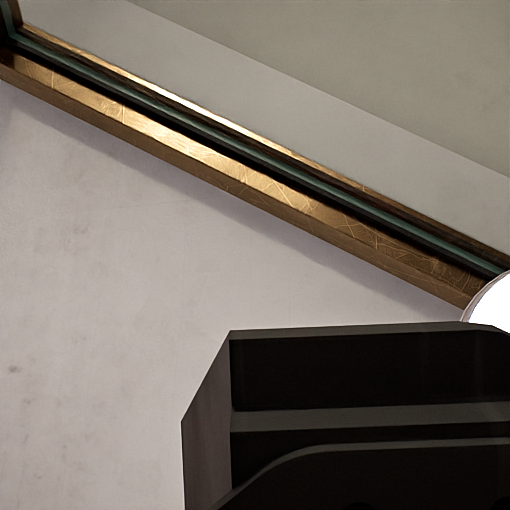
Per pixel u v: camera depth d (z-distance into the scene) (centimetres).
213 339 120.4
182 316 121.6
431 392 12.2
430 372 12.2
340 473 10.9
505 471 10.9
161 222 126.6
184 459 18.2
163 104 129.7
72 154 130.7
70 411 117.3
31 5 140.2
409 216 121.8
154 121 128.7
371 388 12.2
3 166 130.3
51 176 129.5
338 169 129.0
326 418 11.6
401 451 10.9
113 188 128.6
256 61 135.8
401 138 130.6
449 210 126.4
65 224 126.8
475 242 121.1
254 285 123.0
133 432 116.2
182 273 123.8
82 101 130.1
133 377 118.7
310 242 125.1
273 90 133.9
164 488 113.6
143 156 130.4
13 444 115.9
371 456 10.9
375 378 12.2
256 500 11.0
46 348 120.4
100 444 115.7
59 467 114.8
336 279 123.1
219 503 11.1
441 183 127.9
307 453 10.9
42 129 132.3
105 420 116.8
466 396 12.3
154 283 123.4
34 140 131.7
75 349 120.3
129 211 127.3
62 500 113.3
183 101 129.8
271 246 125.0
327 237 124.2
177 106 128.7
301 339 12.2
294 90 133.8
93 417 117.0
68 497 113.4
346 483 10.9
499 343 12.2
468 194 127.2
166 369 119.0
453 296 120.1
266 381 12.2
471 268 119.2
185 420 17.8
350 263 123.9
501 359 12.2
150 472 114.3
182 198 127.9
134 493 113.4
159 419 116.7
